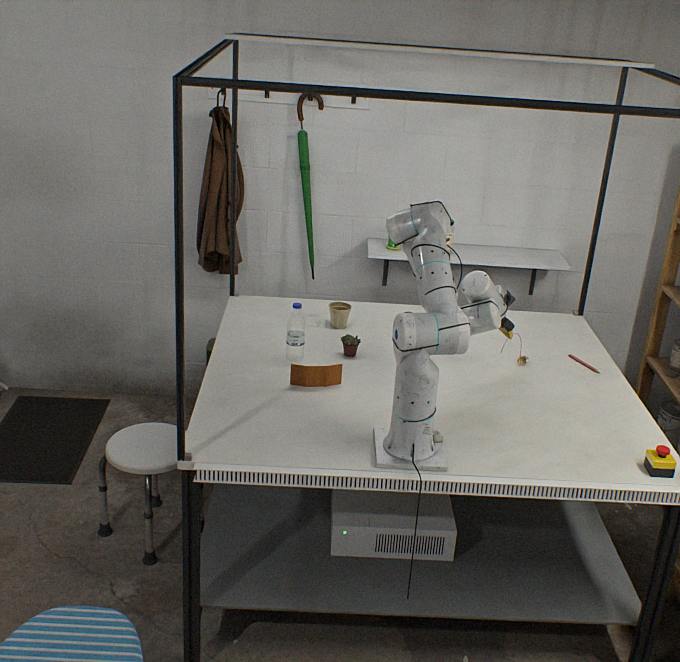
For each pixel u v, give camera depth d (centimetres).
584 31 371.8
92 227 405.8
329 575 285.5
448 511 302.4
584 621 273.7
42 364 433.4
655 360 400.8
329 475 240.8
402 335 233.7
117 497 357.2
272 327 332.6
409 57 376.0
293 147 391.2
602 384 305.7
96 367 434.1
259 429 260.7
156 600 302.6
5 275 415.2
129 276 415.3
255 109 384.6
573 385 303.4
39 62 376.8
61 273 414.6
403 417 244.6
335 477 241.2
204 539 298.5
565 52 375.2
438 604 276.1
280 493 327.1
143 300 420.1
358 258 411.8
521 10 368.5
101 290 418.0
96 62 376.8
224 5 367.7
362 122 386.9
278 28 371.3
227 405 273.1
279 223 405.1
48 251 410.3
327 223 405.1
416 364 237.1
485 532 313.1
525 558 300.8
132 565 318.8
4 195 399.8
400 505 303.8
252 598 272.9
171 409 428.3
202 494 334.8
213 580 279.4
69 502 351.9
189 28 371.3
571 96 382.4
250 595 274.1
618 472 251.8
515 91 381.6
